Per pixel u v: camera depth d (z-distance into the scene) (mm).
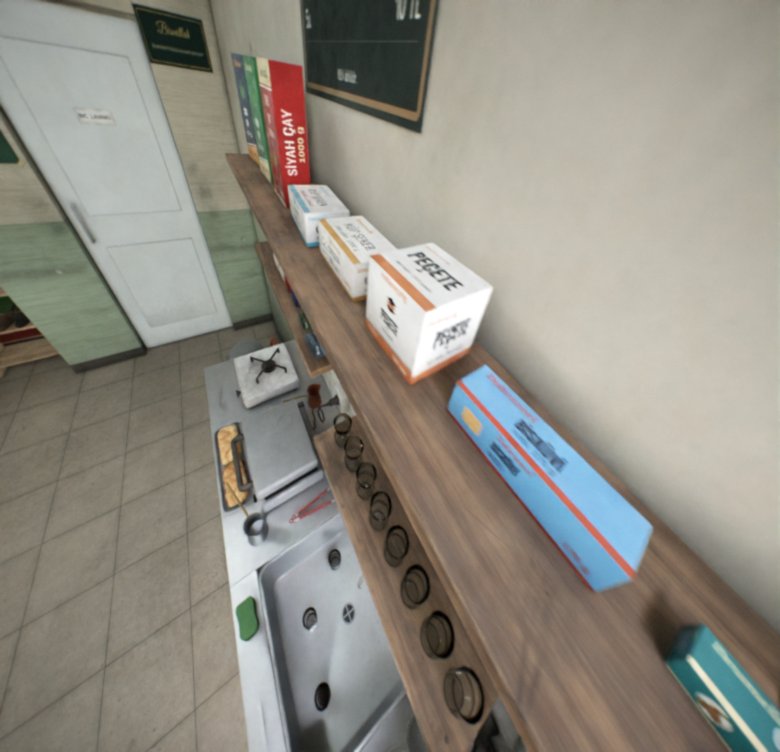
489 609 192
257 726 684
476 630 185
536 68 261
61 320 2129
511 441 239
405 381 331
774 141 163
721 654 176
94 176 1869
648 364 242
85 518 1687
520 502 246
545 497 220
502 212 329
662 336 229
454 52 332
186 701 1268
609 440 286
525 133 284
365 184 595
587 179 248
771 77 159
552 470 225
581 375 295
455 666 480
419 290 287
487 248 360
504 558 215
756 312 184
